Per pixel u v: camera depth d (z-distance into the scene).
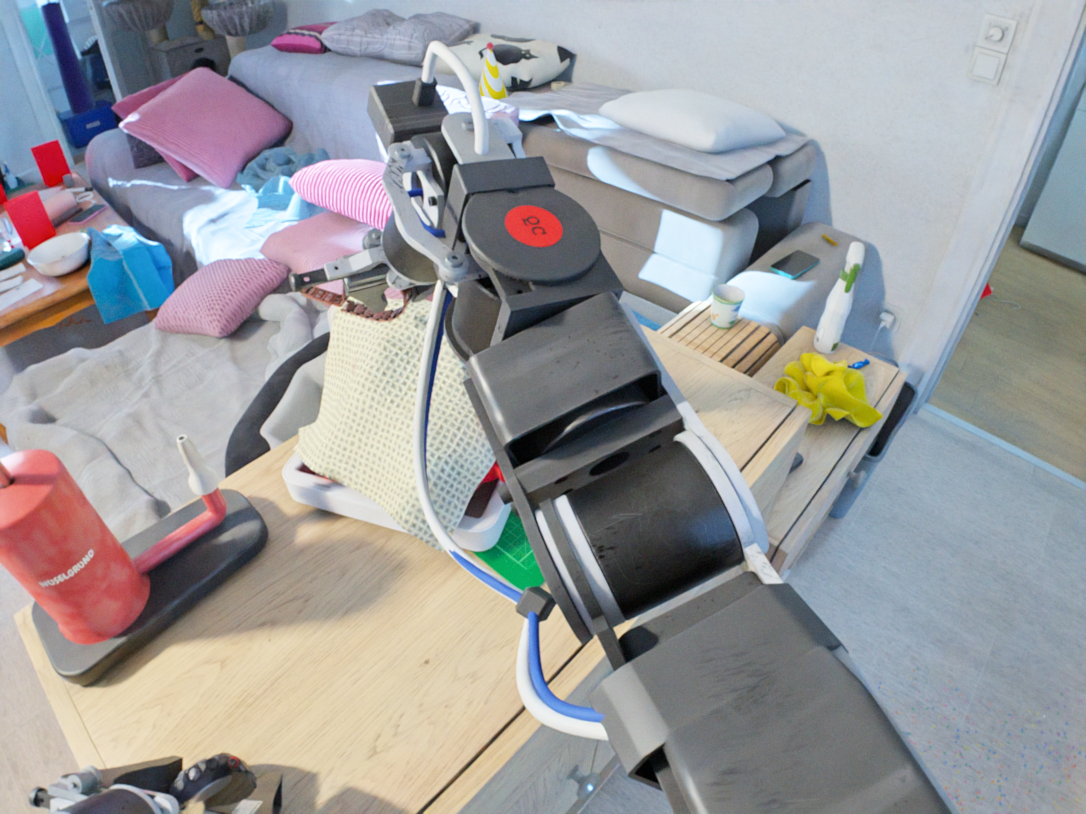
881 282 1.851
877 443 1.807
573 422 0.250
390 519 0.588
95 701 0.466
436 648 0.515
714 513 0.228
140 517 1.100
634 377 0.248
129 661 0.495
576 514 0.238
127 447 1.274
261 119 2.439
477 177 0.283
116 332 2.361
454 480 0.554
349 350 0.619
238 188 2.340
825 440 1.115
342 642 0.517
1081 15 1.149
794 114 1.773
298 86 2.318
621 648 0.228
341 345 0.626
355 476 0.584
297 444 0.641
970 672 1.321
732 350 1.332
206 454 1.264
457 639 0.521
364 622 0.532
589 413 0.249
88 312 2.480
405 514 0.539
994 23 1.283
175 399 1.397
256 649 0.510
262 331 1.592
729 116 1.526
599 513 0.235
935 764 1.173
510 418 0.249
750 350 1.345
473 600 0.549
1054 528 1.618
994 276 2.693
